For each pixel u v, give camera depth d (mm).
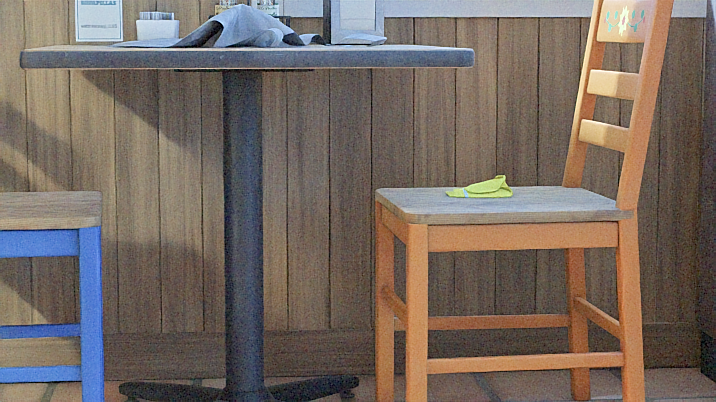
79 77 3192
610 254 3355
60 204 2747
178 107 3220
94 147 3212
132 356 3271
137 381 3076
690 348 3396
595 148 3323
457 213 2624
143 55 2391
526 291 3345
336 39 3016
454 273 3325
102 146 3214
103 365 3000
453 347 3340
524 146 3306
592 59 3010
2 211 2642
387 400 3048
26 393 3155
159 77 3209
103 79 3197
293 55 2421
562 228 2669
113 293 3254
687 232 3367
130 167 3225
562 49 3289
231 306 2814
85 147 3210
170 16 3061
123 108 3209
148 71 3205
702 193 3296
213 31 2631
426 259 2624
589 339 3370
